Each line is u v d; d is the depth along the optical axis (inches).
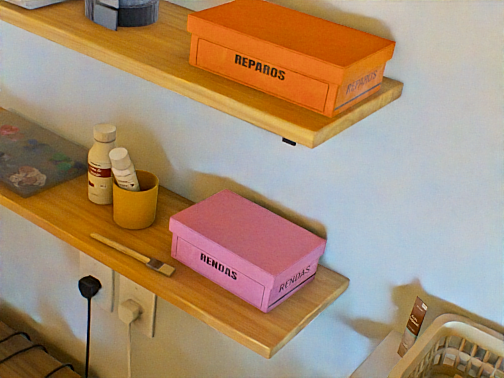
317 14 33.52
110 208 41.93
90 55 32.39
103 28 33.70
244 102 28.57
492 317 34.84
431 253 35.34
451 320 34.56
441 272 35.46
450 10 29.84
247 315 35.46
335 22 33.15
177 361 51.74
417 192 34.37
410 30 31.21
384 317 38.79
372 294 38.61
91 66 44.03
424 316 34.67
